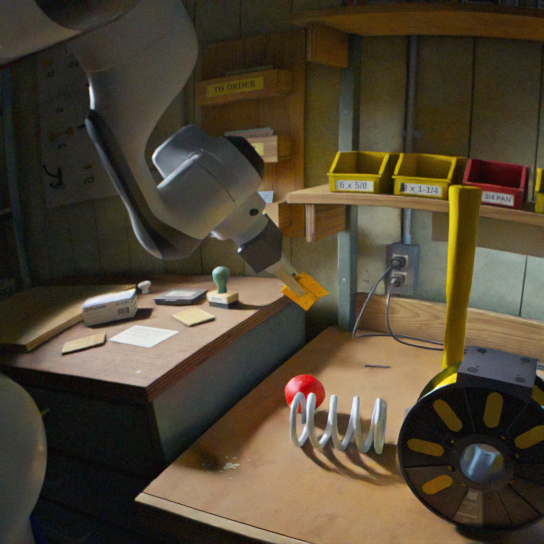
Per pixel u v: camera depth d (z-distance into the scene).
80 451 0.935
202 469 0.751
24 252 1.374
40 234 1.366
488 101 0.833
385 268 1.130
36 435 0.240
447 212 0.795
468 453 0.643
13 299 1.187
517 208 0.765
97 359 0.835
